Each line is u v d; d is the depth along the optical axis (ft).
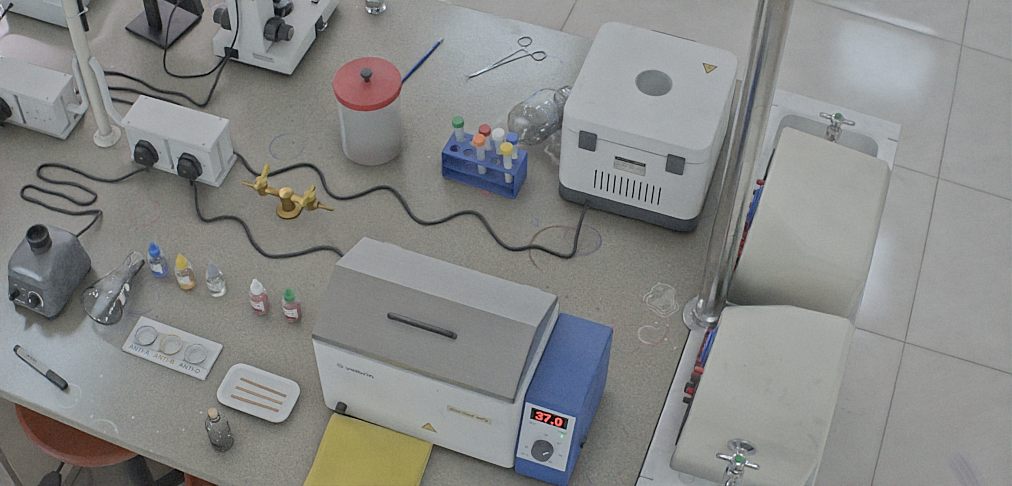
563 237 8.131
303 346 7.599
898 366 10.942
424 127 8.648
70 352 7.512
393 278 6.785
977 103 12.864
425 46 9.106
